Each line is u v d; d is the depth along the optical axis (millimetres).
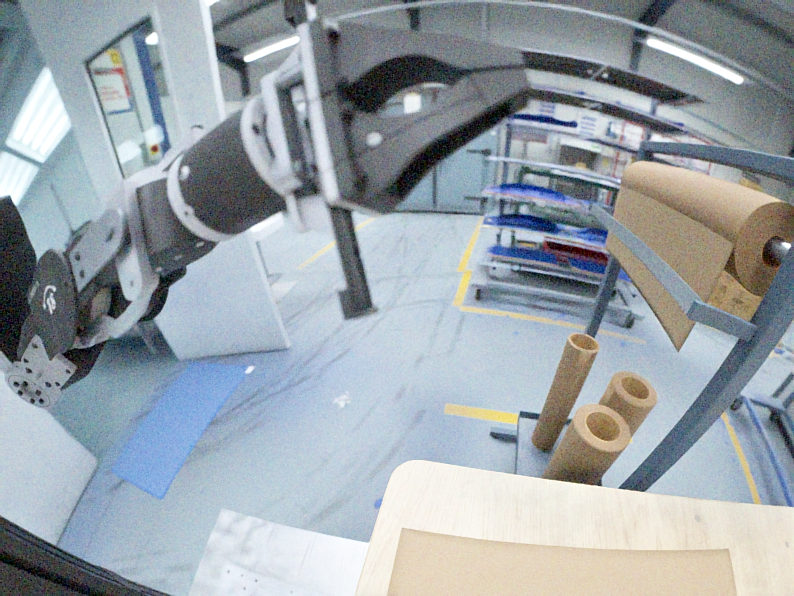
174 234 94
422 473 320
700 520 279
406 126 69
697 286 257
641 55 1831
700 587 230
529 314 1926
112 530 878
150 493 1022
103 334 112
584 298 1811
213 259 1130
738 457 1214
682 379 1587
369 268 2414
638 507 293
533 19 1811
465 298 2036
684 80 1889
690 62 1567
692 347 1846
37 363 90
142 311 103
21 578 60
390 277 2271
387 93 74
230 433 1262
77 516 872
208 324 1443
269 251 3030
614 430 561
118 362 1728
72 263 66
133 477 1062
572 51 2171
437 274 2306
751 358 217
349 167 72
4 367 76
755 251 175
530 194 1475
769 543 247
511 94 60
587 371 746
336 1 1501
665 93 726
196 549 904
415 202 3769
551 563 259
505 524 285
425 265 2437
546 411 913
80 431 1237
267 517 1019
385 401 1394
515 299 2057
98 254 69
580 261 1874
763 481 1113
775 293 168
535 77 2705
